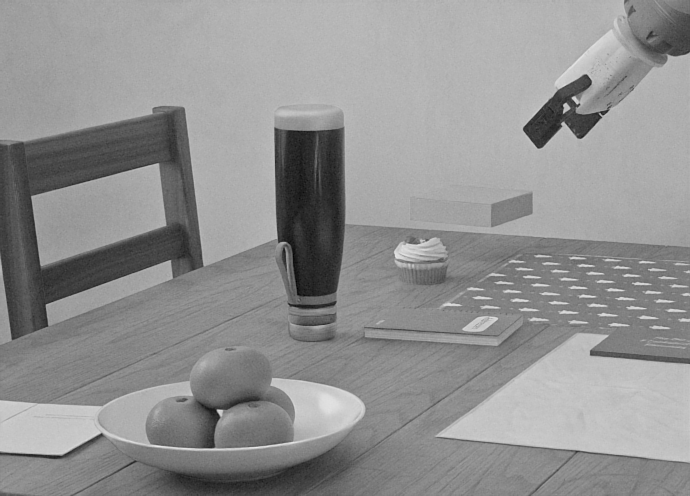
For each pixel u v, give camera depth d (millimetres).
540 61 2610
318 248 1990
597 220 2625
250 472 1515
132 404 1629
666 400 1802
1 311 2929
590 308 2191
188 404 1569
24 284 2260
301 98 2722
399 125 2686
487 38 2626
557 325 2105
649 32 2093
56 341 2007
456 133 2663
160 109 2596
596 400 1800
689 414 1757
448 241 2589
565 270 2404
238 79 2746
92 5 2793
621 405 1783
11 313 2272
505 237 2623
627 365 1932
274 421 1538
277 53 2721
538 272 2389
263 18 2718
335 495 1516
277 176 1989
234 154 2768
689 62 2550
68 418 1712
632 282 2336
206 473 1508
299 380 1686
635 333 2040
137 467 1582
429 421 1727
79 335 2034
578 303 2216
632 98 2581
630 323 2119
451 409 1767
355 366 1919
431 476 1568
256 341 2017
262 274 2359
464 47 2638
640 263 2453
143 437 1602
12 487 1527
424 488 1537
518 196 2459
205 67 2758
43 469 1574
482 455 1627
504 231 2668
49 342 2002
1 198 2249
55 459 1601
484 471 1583
